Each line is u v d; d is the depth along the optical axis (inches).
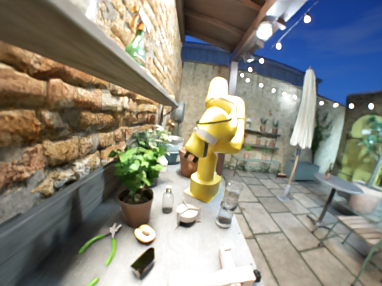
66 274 5.95
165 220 15.22
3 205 5.45
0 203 5.28
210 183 21.24
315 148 129.50
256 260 36.15
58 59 6.40
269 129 128.60
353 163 107.04
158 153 13.27
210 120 14.62
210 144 15.06
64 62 7.05
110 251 9.25
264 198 81.54
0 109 5.31
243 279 7.10
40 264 5.74
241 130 20.39
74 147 13.59
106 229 11.60
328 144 130.88
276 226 53.87
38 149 8.76
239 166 135.61
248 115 126.31
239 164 135.15
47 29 3.31
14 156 6.47
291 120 126.42
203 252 11.12
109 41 5.69
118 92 22.27
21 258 4.58
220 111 14.66
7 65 5.08
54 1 2.29
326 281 23.81
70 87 11.42
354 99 108.32
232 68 76.77
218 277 7.47
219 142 20.19
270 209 68.65
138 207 12.03
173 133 122.55
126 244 10.53
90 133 16.70
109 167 17.73
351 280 21.78
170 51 58.17
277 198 81.96
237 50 64.35
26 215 5.70
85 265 7.18
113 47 6.20
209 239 12.94
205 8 50.10
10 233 4.29
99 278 6.63
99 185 15.26
